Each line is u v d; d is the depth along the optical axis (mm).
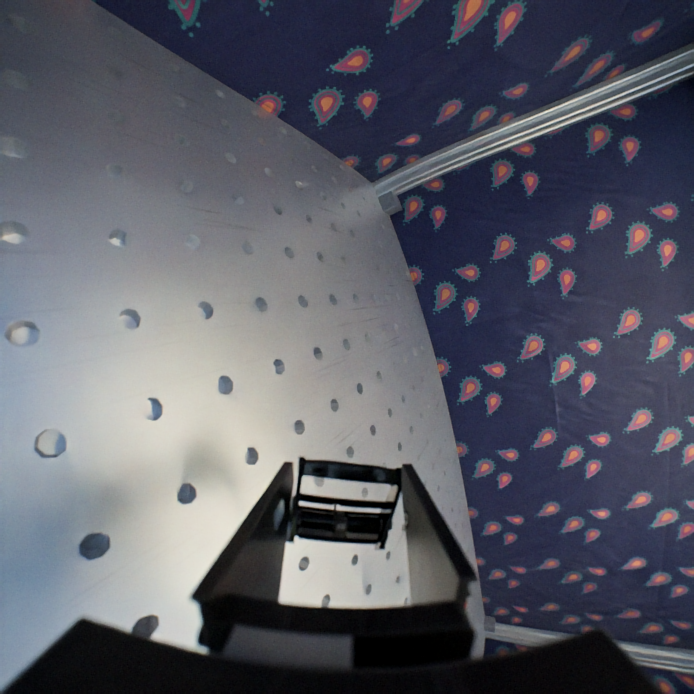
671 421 320
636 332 343
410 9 162
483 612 579
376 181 518
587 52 211
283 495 91
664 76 212
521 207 418
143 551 85
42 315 75
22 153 73
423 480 373
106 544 77
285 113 270
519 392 483
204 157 169
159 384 119
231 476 140
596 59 221
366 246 398
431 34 191
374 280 389
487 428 529
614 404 379
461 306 520
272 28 157
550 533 469
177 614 84
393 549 260
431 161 457
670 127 245
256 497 149
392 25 177
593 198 343
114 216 108
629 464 368
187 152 155
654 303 318
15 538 51
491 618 569
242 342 175
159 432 112
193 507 114
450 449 526
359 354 302
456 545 52
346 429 249
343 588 180
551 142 355
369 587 210
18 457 59
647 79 225
